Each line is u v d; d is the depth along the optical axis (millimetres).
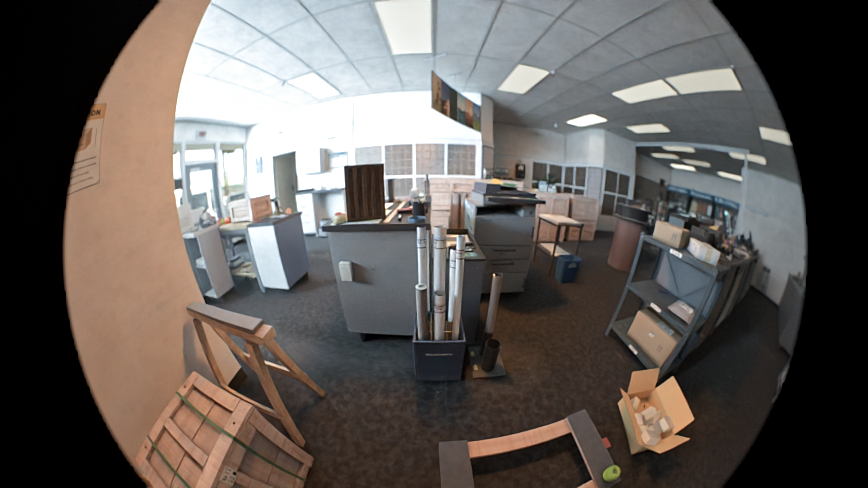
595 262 2841
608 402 782
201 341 541
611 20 629
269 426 414
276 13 665
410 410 944
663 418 414
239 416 320
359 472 563
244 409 351
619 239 2493
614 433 575
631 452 408
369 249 1190
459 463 559
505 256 1863
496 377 1153
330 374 1123
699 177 3437
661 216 3239
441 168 4033
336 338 1455
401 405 972
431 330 1128
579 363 1145
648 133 2931
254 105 2444
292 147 3713
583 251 3333
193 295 615
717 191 2617
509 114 4698
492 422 855
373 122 3668
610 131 3971
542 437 635
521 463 599
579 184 5362
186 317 539
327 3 809
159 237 394
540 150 5911
